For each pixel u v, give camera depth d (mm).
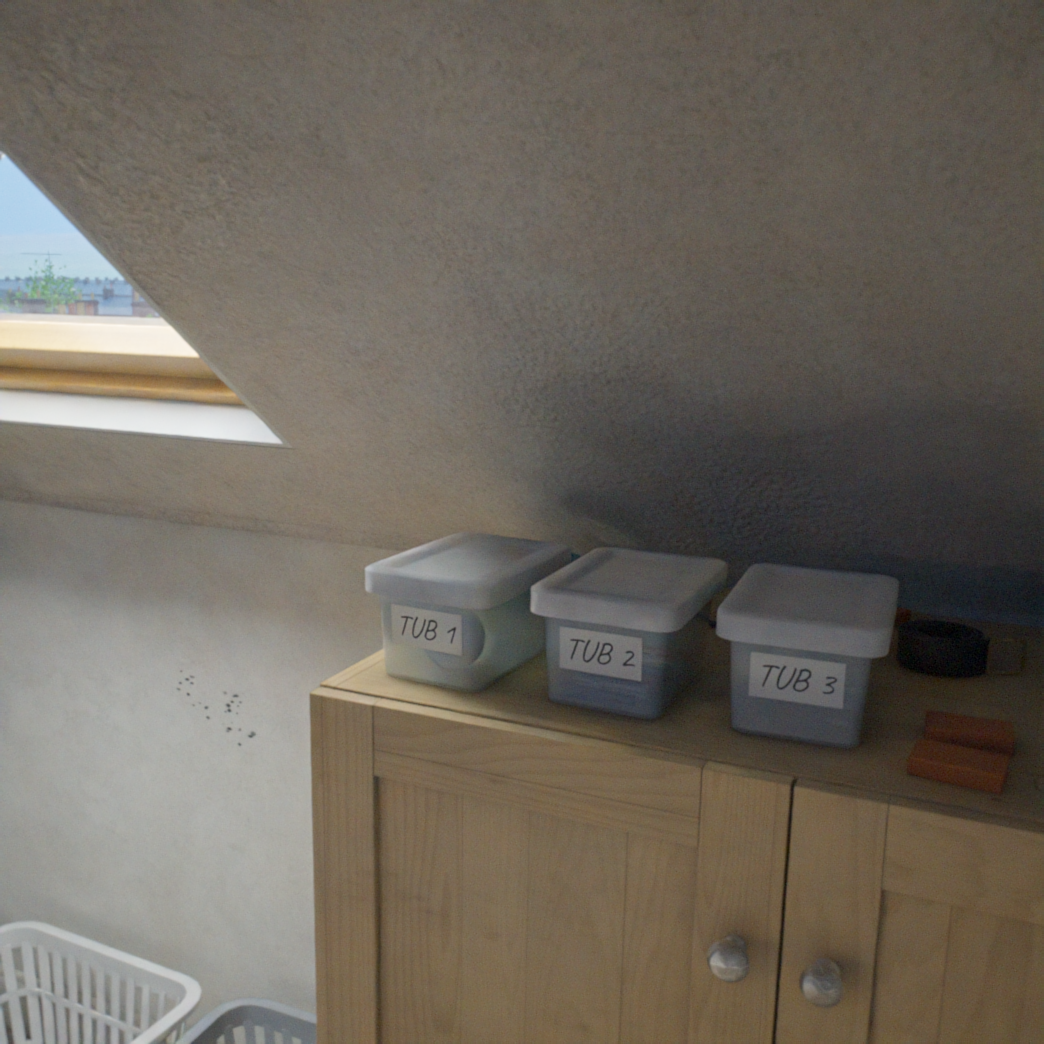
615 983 969
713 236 880
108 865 2115
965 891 821
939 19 653
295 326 1193
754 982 905
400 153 891
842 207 813
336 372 1264
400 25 769
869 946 859
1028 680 1101
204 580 1890
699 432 1165
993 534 1194
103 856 2116
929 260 838
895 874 841
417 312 1101
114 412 1627
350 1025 1095
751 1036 915
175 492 1793
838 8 664
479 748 975
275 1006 1921
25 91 949
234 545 1850
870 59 691
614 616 959
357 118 867
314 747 1051
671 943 939
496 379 1179
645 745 930
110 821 2091
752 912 895
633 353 1063
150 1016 2141
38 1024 2155
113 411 1629
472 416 1272
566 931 981
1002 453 1048
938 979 849
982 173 749
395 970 1069
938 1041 858
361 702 1020
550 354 1105
